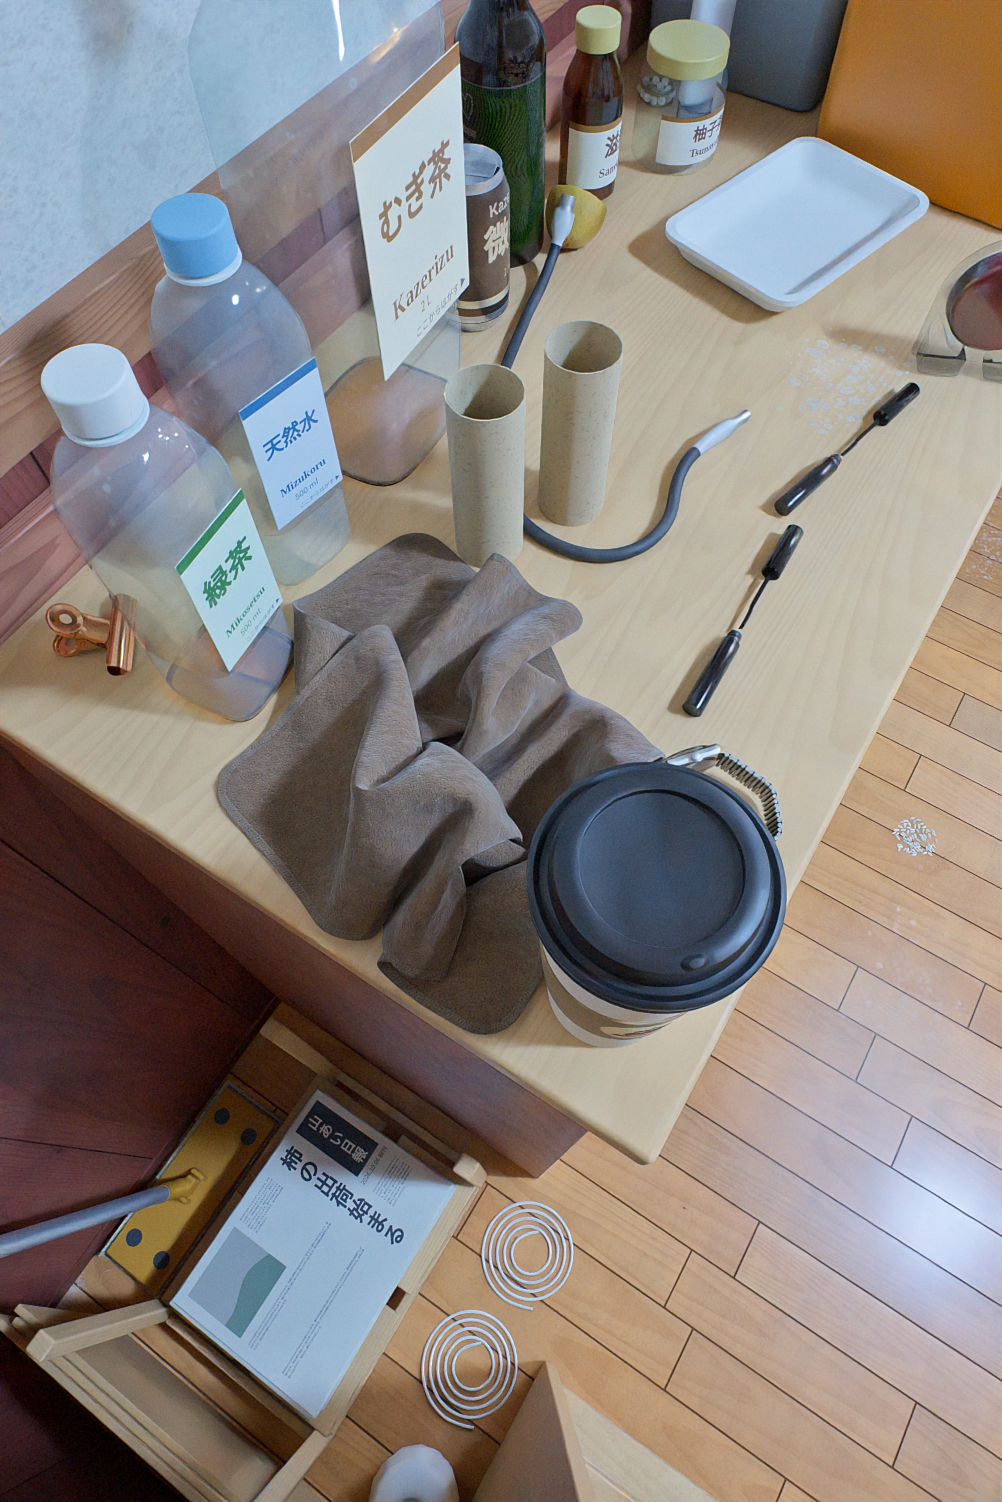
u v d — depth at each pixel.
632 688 0.501
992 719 1.473
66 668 0.508
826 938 1.309
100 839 0.714
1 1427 0.895
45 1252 1.007
